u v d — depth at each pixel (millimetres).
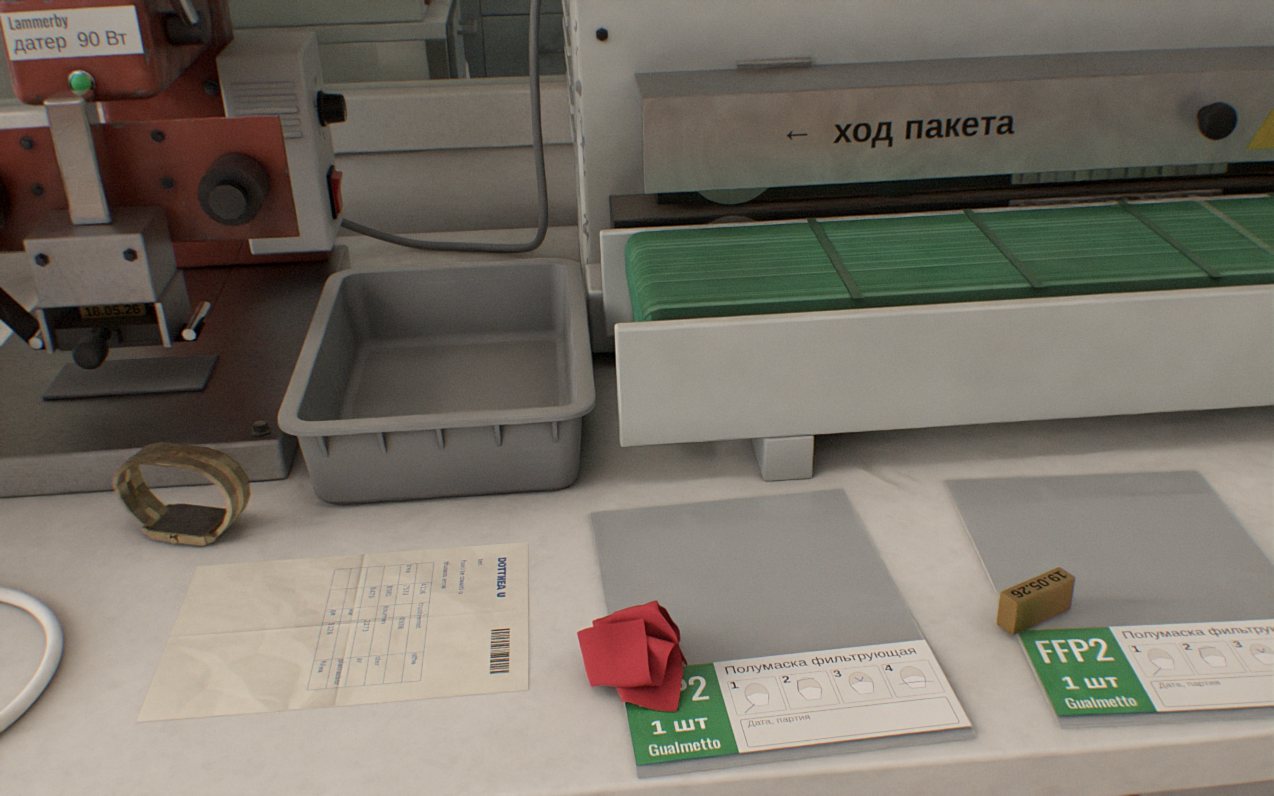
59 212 811
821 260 786
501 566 694
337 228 1019
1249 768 579
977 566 686
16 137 794
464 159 1169
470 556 703
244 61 914
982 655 620
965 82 823
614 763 560
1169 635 626
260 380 840
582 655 605
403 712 592
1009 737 570
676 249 809
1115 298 733
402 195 1179
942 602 658
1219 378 763
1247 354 757
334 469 735
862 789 562
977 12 873
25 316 827
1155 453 788
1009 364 745
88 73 782
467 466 743
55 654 625
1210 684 594
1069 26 883
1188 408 770
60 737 582
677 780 551
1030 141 845
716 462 789
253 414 798
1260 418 825
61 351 887
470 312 940
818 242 814
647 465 788
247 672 620
